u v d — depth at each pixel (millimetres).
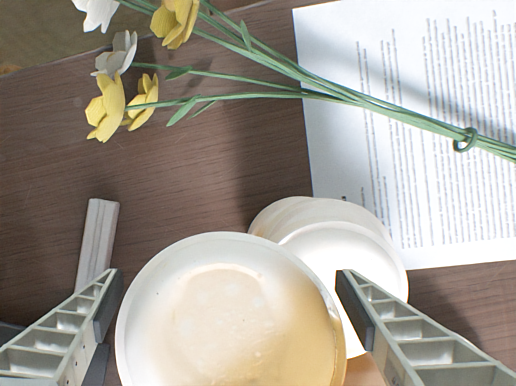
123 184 327
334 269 198
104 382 313
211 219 321
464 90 294
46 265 339
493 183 295
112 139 326
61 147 332
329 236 199
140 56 320
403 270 202
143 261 329
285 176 312
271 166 313
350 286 127
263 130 312
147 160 324
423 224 302
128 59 288
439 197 300
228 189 318
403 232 304
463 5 291
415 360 100
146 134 323
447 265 302
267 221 264
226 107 315
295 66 260
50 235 337
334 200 231
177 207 323
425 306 305
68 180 332
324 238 199
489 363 90
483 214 297
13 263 342
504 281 298
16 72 333
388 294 120
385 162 303
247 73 312
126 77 323
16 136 336
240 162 316
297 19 305
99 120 243
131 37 302
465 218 299
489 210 297
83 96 327
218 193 319
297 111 309
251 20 309
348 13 301
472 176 297
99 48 324
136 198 327
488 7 290
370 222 226
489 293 300
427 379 91
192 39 315
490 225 297
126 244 330
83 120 328
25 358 109
